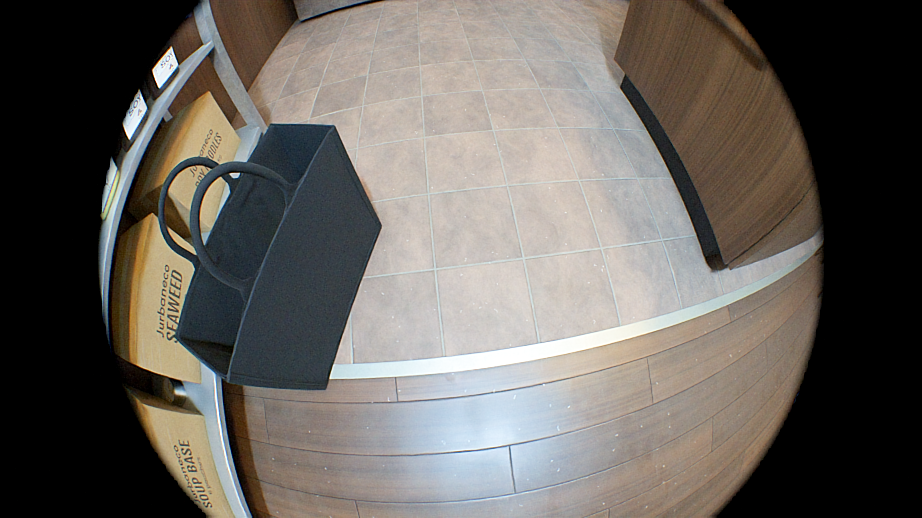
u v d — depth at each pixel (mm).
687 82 565
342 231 558
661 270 686
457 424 572
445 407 586
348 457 538
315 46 1163
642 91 797
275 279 386
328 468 524
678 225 735
